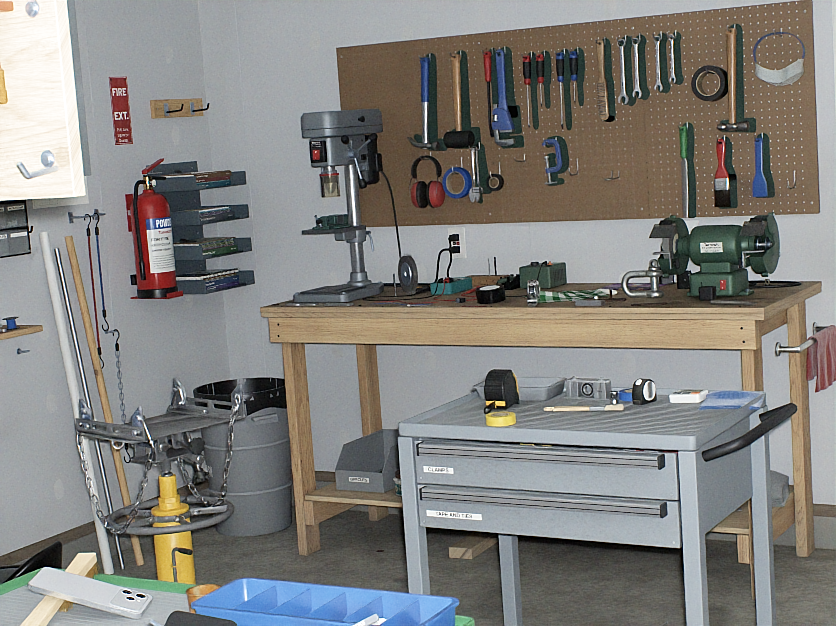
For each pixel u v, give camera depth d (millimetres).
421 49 5520
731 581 4776
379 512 5816
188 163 5967
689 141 5066
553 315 4730
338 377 5944
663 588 4754
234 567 5315
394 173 5653
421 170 5594
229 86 6000
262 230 6024
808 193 4893
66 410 5386
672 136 5093
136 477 5711
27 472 5222
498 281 5252
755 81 4926
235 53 5963
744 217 5036
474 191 5434
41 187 1543
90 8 5483
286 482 5770
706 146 5039
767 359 5067
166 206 5594
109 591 2148
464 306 4895
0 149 1563
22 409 5201
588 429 3069
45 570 2164
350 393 5927
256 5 5882
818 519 5044
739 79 4951
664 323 4549
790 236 4968
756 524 3284
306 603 2060
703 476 3004
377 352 5837
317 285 5930
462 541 5303
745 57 4930
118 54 5615
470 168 5491
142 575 5296
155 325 5804
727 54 4904
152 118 5774
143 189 5740
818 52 4836
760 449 3255
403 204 5654
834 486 5017
